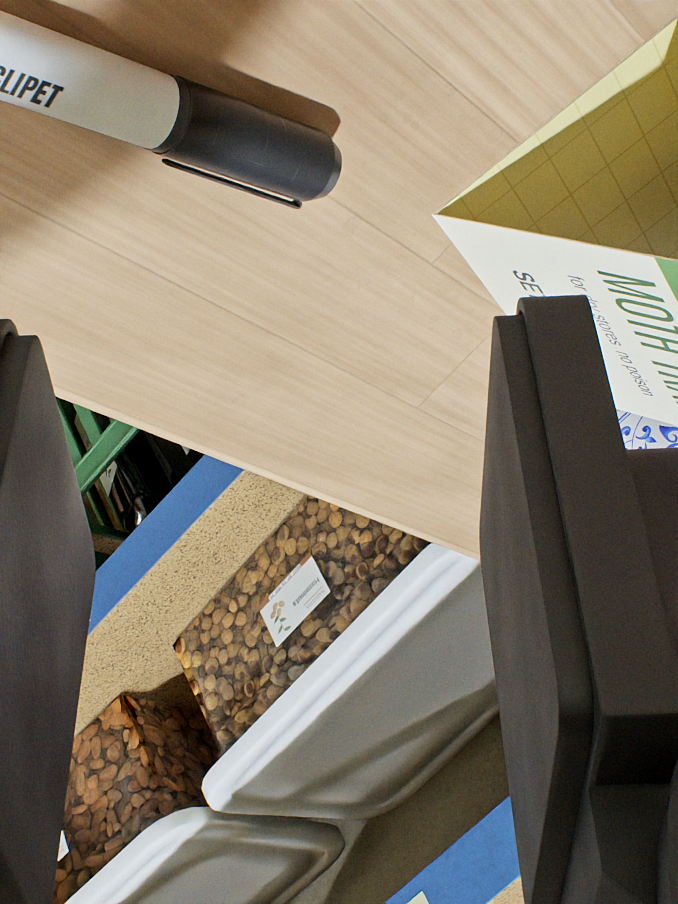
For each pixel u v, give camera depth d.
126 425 1.255
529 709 0.091
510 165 0.367
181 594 1.151
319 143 0.316
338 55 0.317
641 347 0.386
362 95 0.328
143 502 1.349
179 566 1.122
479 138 0.356
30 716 0.096
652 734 0.076
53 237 0.318
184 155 0.297
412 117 0.340
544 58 0.346
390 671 1.068
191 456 1.405
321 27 0.309
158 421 0.378
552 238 0.345
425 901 0.857
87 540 0.120
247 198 0.335
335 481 0.435
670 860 0.071
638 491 0.097
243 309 0.362
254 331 0.370
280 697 1.048
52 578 0.105
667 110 0.379
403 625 1.023
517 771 0.100
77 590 0.114
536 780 0.089
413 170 0.354
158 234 0.331
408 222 0.366
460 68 0.336
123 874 1.108
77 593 0.114
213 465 1.094
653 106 0.375
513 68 0.344
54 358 0.345
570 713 0.078
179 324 0.356
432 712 1.153
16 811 0.091
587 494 0.087
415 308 0.393
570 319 0.099
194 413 0.383
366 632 1.008
